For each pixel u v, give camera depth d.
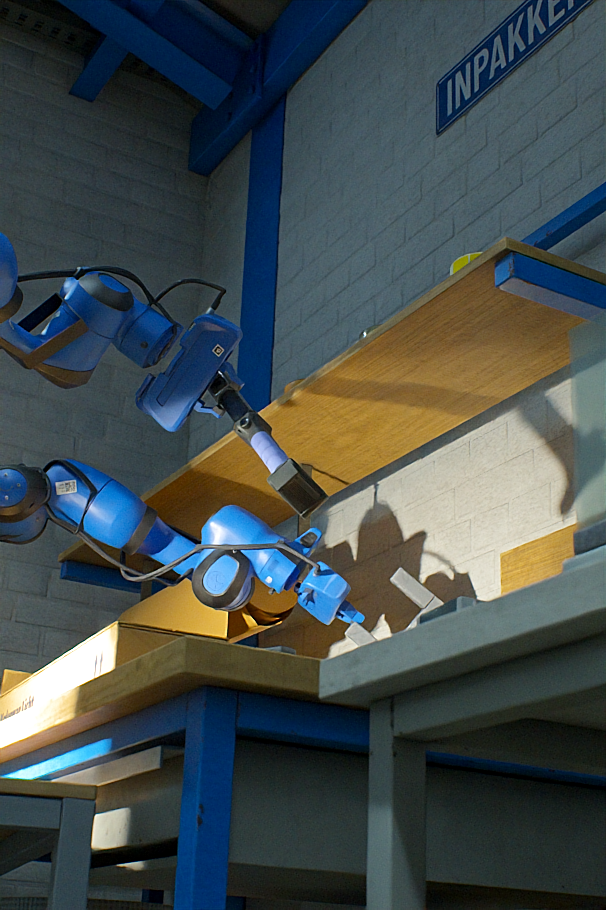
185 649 1.332
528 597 1.026
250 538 2.296
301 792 1.440
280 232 3.415
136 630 1.721
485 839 1.543
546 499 2.213
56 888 1.329
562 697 1.037
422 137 2.862
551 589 1.004
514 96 2.573
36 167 3.678
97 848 1.586
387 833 1.194
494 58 2.659
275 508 2.792
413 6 3.031
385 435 2.407
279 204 3.455
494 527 2.324
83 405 3.522
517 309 1.952
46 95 3.768
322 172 3.267
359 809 1.470
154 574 2.325
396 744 1.222
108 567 3.231
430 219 2.753
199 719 1.357
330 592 2.220
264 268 3.443
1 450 3.364
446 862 1.506
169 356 3.712
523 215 2.456
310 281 3.196
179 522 2.899
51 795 1.358
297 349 3.178
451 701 1.153
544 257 1.826
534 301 1.928
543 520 2.209
